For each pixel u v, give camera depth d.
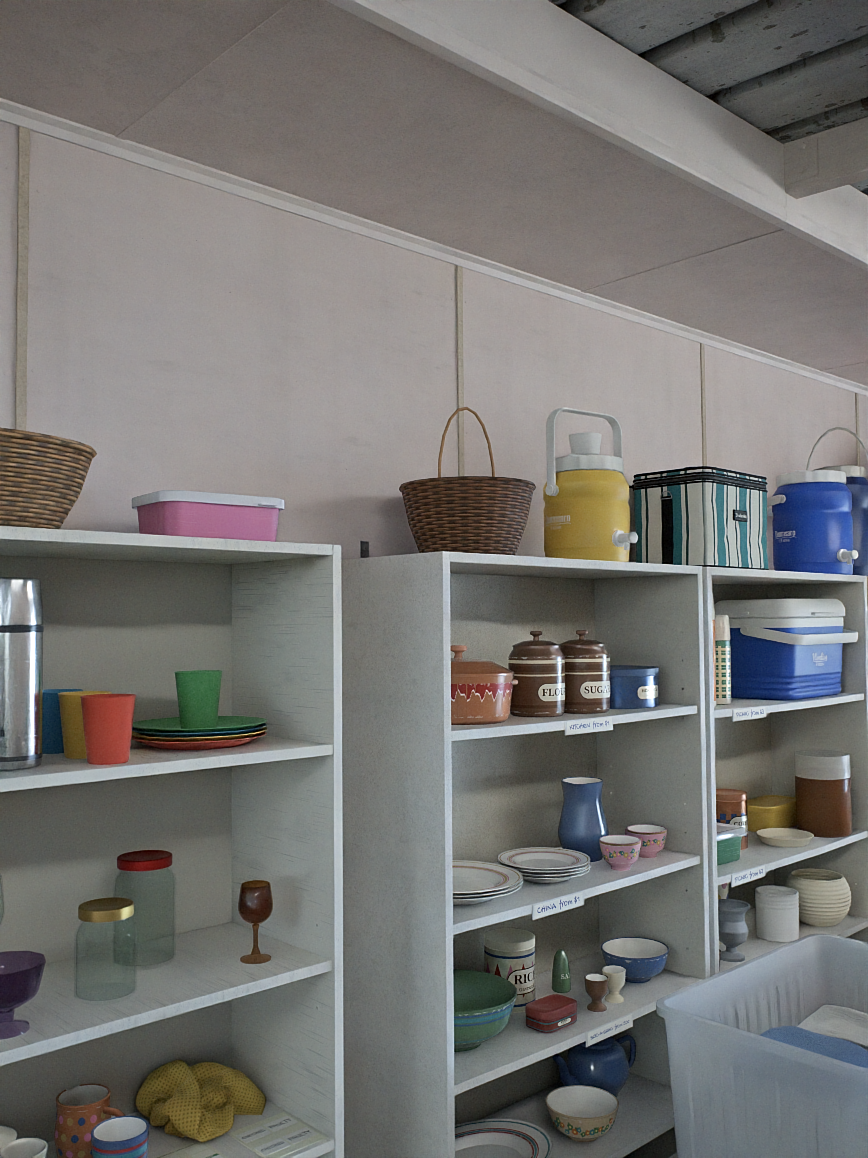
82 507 1.664
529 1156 2.004
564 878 2.068
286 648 1.709
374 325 2.096
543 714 2.071
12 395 1.594
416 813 1.816
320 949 1.621
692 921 2.301
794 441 3.249
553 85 1.558
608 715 2.103
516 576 2.339
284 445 1.935
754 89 1.820
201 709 1.593
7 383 1.590
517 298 2.393
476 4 1.445
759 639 2.707
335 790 1.608
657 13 1.586
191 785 1.768
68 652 1.631
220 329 1.851
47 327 1.636
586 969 2.358
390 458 2.111
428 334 2.197
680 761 2.334
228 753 1.504
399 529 2.120
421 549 1.990
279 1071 1.694
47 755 1.496
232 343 1.867
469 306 2.284
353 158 1.792
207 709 1.597
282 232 1.951
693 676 2.315
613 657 2.479
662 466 2.758
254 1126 1.622
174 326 1.789
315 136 1.710
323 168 1.830
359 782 1.934
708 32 1.653
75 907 1.623
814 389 3.352
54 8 1.349
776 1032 2.009
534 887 2.037
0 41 1.424
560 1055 2.376
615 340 2.640
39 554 1.555
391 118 1.651
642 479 2.522
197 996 1.443
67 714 1.455
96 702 1.385
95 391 1.686
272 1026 1.711
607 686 2.164
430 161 1.806
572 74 1.584
